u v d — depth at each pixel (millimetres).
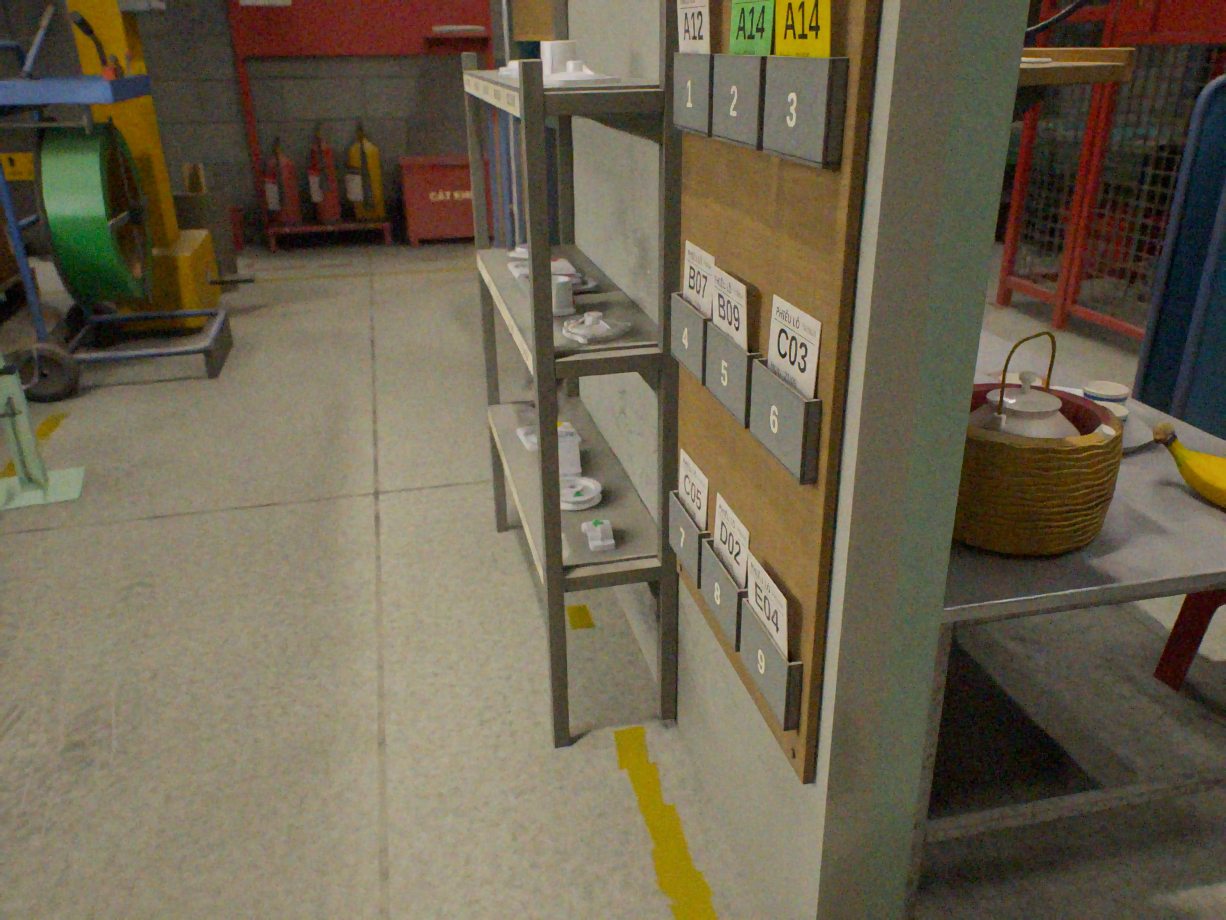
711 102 995
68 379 2944
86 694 1632
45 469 2497
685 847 1299
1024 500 1034
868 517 841
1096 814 1348
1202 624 1540
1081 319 3623
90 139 2879
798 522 915
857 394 800
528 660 1694
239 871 1278
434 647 1735
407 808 1374
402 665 1687
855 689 912
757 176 927
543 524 1333
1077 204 3343
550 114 1129
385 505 2270
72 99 2713
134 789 1423
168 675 1675
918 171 730
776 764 1089
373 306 3983
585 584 1383
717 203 1045
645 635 1675
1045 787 1396
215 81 4934
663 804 1371
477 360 3290
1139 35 3020
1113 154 3684
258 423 2774
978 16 695
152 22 4777
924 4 684
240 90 4970
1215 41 2761
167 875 1276
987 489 1046
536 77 1110
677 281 1241
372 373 3177
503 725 1535
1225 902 1215
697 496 1219
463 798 1390
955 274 770
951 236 756
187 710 1586
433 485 2368
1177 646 1584
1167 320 2217
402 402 2918
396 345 3467
